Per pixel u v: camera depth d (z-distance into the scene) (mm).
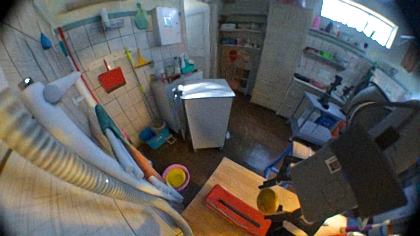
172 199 428
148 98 1344
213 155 1408
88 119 363
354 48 555
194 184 1137
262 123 1824
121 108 1070
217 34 1807
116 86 881
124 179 168
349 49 631
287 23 909
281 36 1097
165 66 1322
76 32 349
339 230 155
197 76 1456
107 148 388
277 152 1376
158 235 169
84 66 552
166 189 343
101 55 635
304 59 1306
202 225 300
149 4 670
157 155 1414
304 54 1253
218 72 2564
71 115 202
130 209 182
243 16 1435
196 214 330
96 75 685
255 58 1915
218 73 2586
